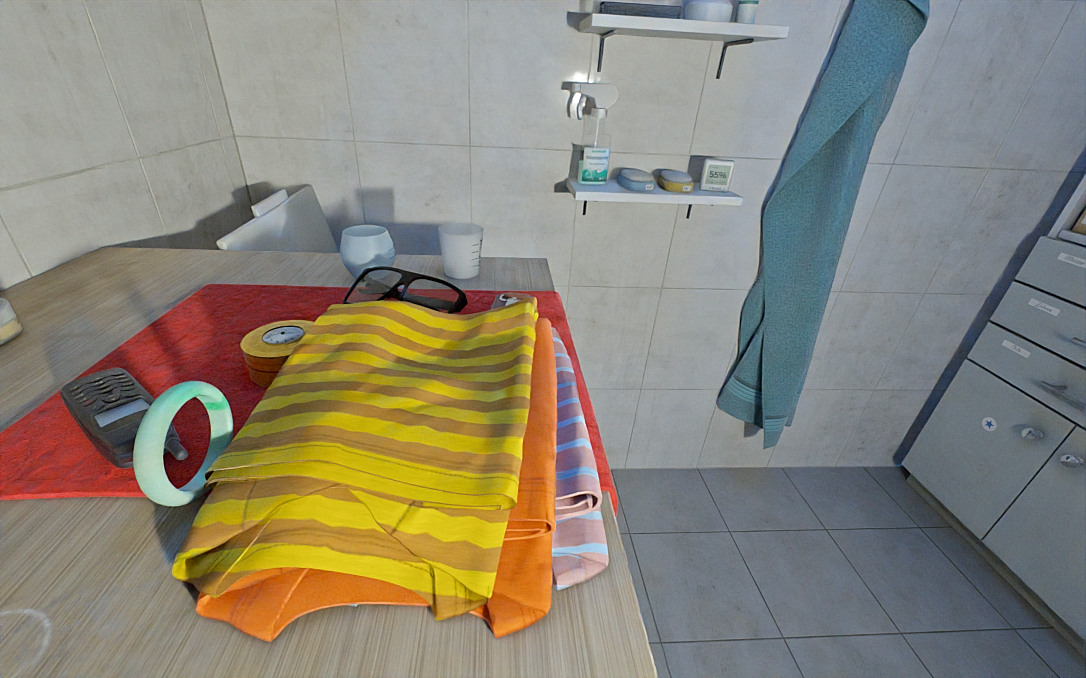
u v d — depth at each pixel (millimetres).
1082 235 1095
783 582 1245
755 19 951
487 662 219
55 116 596
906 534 1401
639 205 1130
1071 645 1136
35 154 571
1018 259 1267
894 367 1431
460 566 243
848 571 1283
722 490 1519
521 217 1127
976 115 1072
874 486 1567
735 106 1031
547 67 972
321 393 314
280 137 1008
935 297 1313
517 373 329
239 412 360
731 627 1135
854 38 927
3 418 347
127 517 278
